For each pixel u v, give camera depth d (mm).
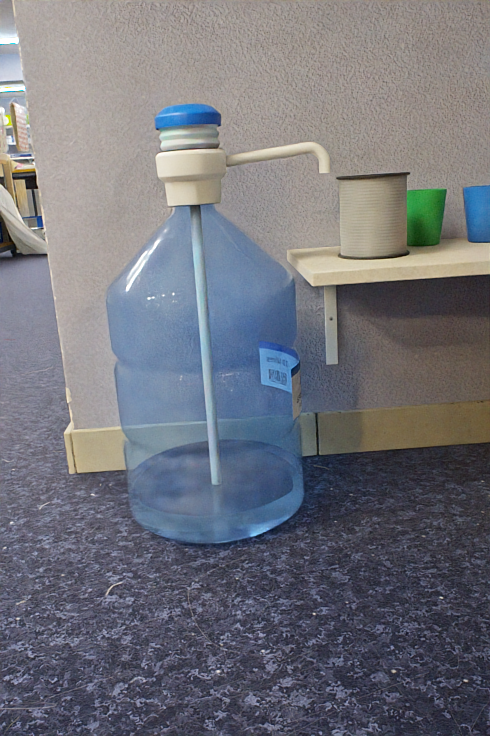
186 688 643
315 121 1024
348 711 603
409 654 669
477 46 1006
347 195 878
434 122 1033
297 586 793
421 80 1015
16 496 1080
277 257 1078
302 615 739
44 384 1712
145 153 1026
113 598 792
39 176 1028
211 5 974
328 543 882
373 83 1013
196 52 990
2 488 1113
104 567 859
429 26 995
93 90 998
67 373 1114
